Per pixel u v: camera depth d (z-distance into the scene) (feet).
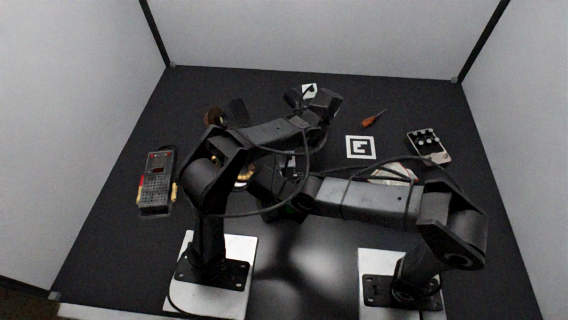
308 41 3.821
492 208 2.936
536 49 2.670
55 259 2.624
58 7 2.458
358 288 2.519
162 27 3.890
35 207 2.389
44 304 4.742
